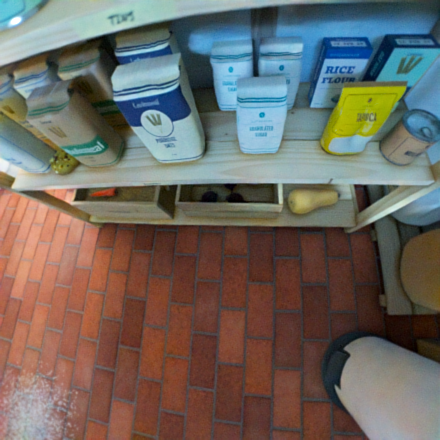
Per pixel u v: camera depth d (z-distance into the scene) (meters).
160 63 0.301
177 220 0.849
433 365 0.402
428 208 0.589
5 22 0.173
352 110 0.326
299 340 0.727
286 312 0.774
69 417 0.728
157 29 0.348
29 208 1.178
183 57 0.489
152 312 0.848
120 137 0.553
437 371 0.373
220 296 0.836
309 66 0.486
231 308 0.812
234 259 0.879
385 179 0.396
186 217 0.848
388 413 0.371
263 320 0.775
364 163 0.416
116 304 0.880
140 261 0.937
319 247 0.839
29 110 0.361
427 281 0.541
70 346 0.838
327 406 0.630
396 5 0.331
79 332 0.858
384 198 0.561
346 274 0.783
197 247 0.923
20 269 1.026
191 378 0.733
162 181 0.479
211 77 0.546
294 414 0.638
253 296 0.814
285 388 0.675
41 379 0.800
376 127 0.339
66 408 0.743
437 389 0.327
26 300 0.952
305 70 0.499
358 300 0.741
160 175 0.482
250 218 0.806
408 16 0.344
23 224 1.137
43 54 0.467
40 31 0.161
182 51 0.473
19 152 0.460
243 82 0.342
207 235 0.934
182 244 0.936
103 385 0.761
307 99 0.502
